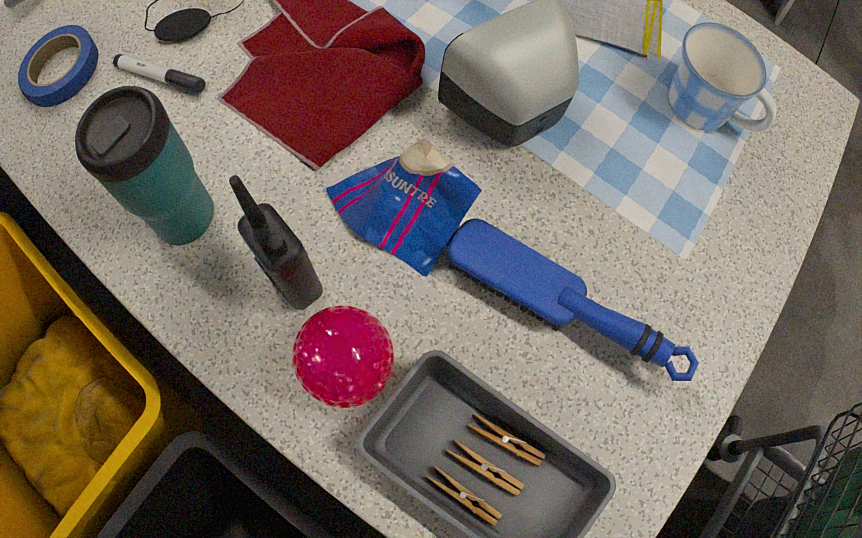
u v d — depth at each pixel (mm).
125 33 695
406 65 664
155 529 705
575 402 545
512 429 532
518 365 557
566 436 534
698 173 627
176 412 792
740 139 644
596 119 648
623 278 586
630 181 622
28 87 640
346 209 600
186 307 572
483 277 552
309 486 926
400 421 536
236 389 546
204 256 591
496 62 533
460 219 564
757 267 591
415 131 640
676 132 645
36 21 712
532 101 552
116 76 670
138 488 638
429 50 676
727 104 582
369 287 581
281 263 468
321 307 574
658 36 690
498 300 578
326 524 899
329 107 644
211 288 579
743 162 635
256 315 571
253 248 474
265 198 613
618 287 583
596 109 652
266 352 559
